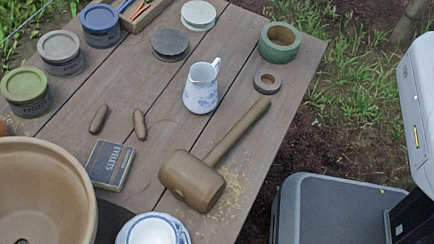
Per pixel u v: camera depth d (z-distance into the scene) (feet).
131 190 2.565
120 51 3.220
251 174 2.711
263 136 2.892
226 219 2.517
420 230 3.802
